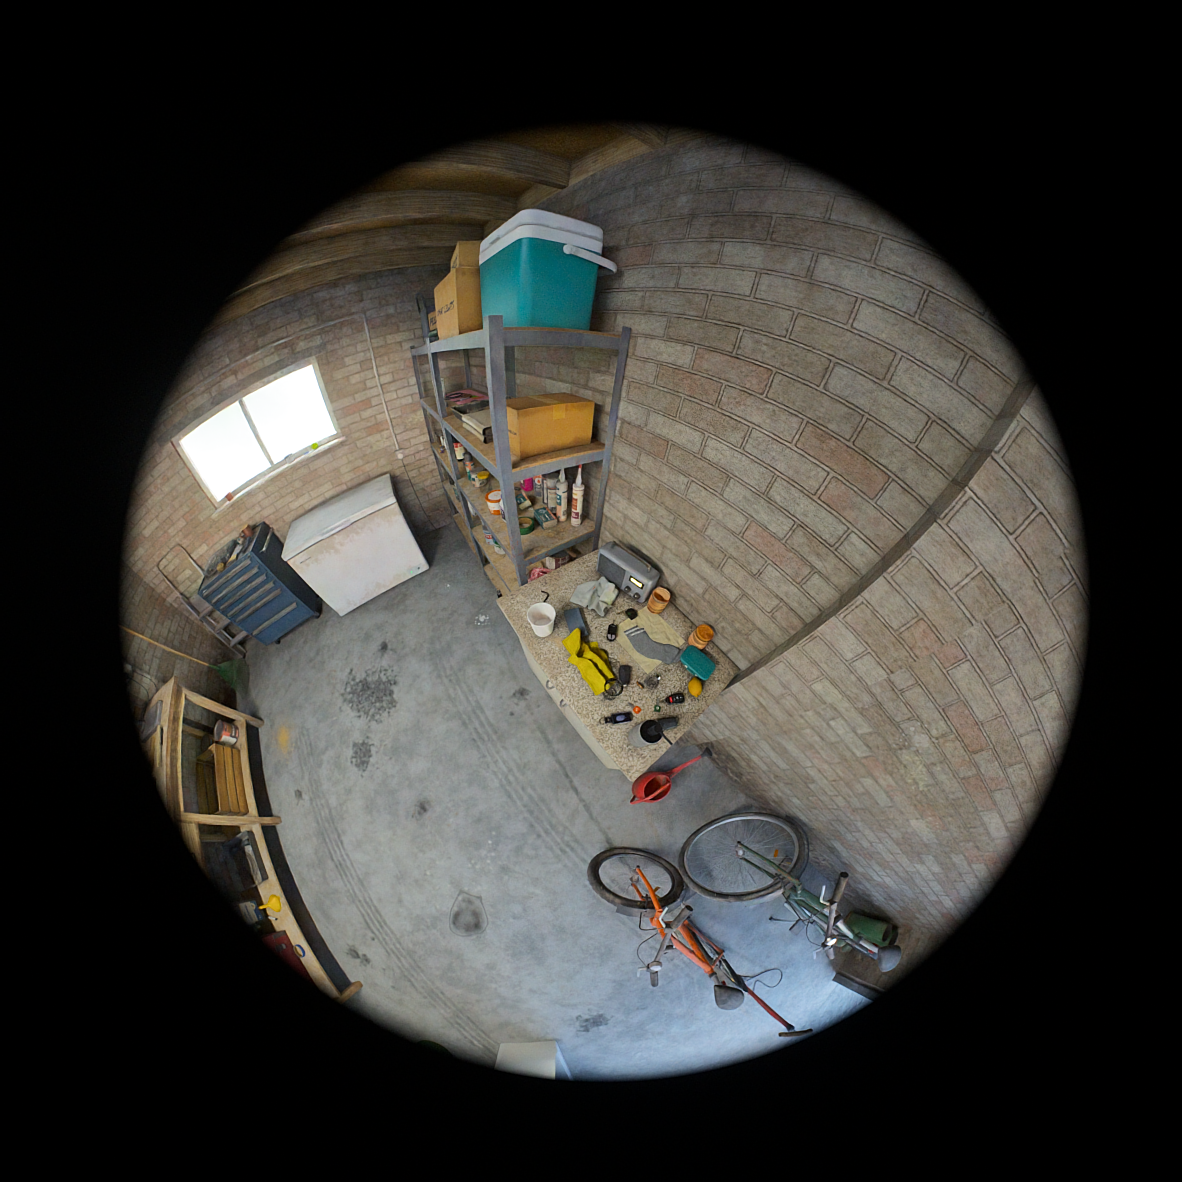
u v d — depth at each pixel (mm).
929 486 250
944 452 198
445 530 2473
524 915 801
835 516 449
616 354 644
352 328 733
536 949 666
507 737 1449
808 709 619
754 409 470
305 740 1061
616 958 665
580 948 700
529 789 1281
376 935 453
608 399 785
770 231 154
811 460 434
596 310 573
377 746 1222
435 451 1681
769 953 591
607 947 714
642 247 334
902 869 394
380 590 1847
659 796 1262
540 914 820
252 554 878
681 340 481
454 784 1214
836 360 271
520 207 347
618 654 914
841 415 330
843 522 439
